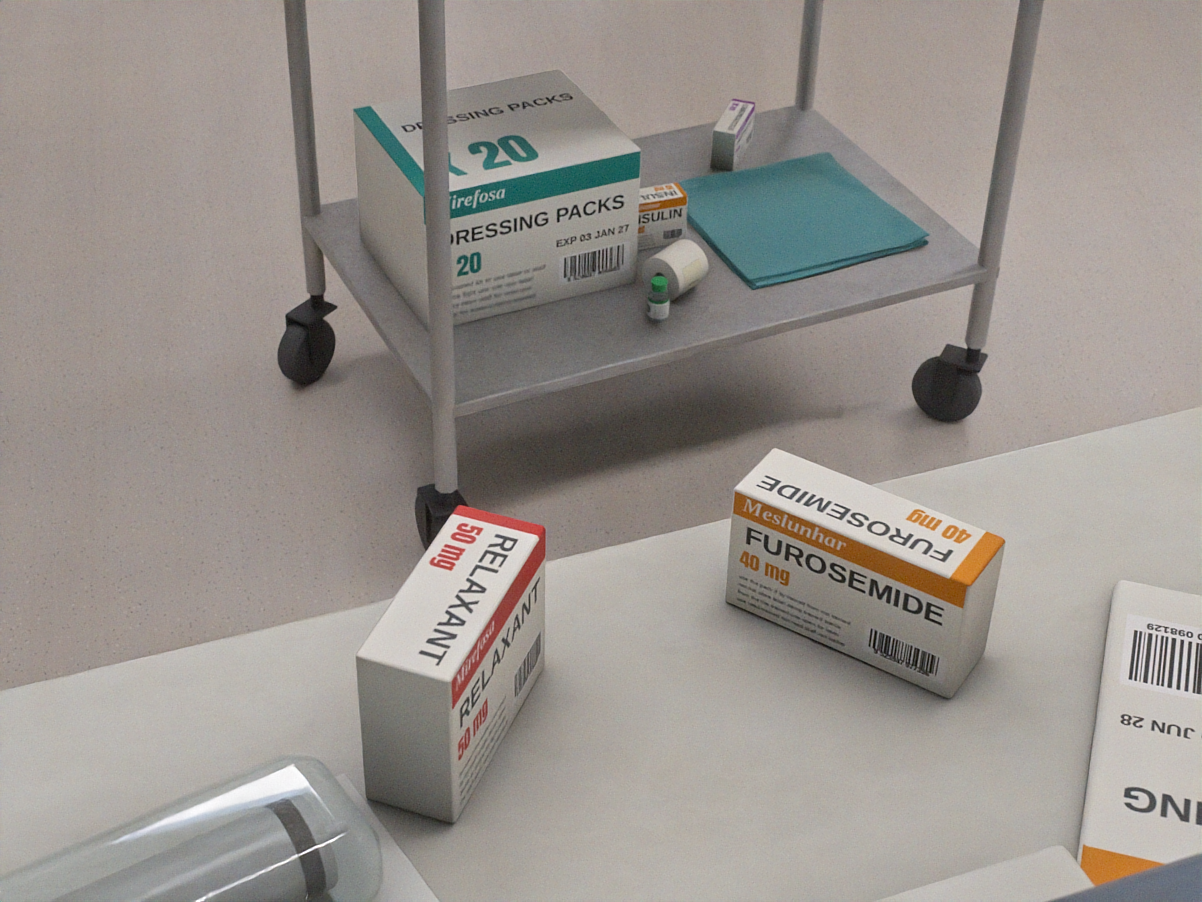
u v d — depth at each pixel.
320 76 2.951
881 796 0.607
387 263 2.098
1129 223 2.658
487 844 0.588
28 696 0.633
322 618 0.666
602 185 2.021
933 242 2.193
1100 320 2.466
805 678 0.647
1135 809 0.595
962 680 0.645
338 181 2.702
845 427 2.275
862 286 2.117
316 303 2.284
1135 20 3.170
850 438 2.258
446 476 1.974
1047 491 0.729
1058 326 2.453
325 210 2.220
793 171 2.305
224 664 0.647
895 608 0.633
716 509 2.150
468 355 1.997
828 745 0.623
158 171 2.713
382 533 2.105
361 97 2.900
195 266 2.521
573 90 2.119
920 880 0.580
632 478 2.190
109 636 1.968
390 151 2.003
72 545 2.078
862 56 3.044
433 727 0.570
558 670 0.648
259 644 0.655
